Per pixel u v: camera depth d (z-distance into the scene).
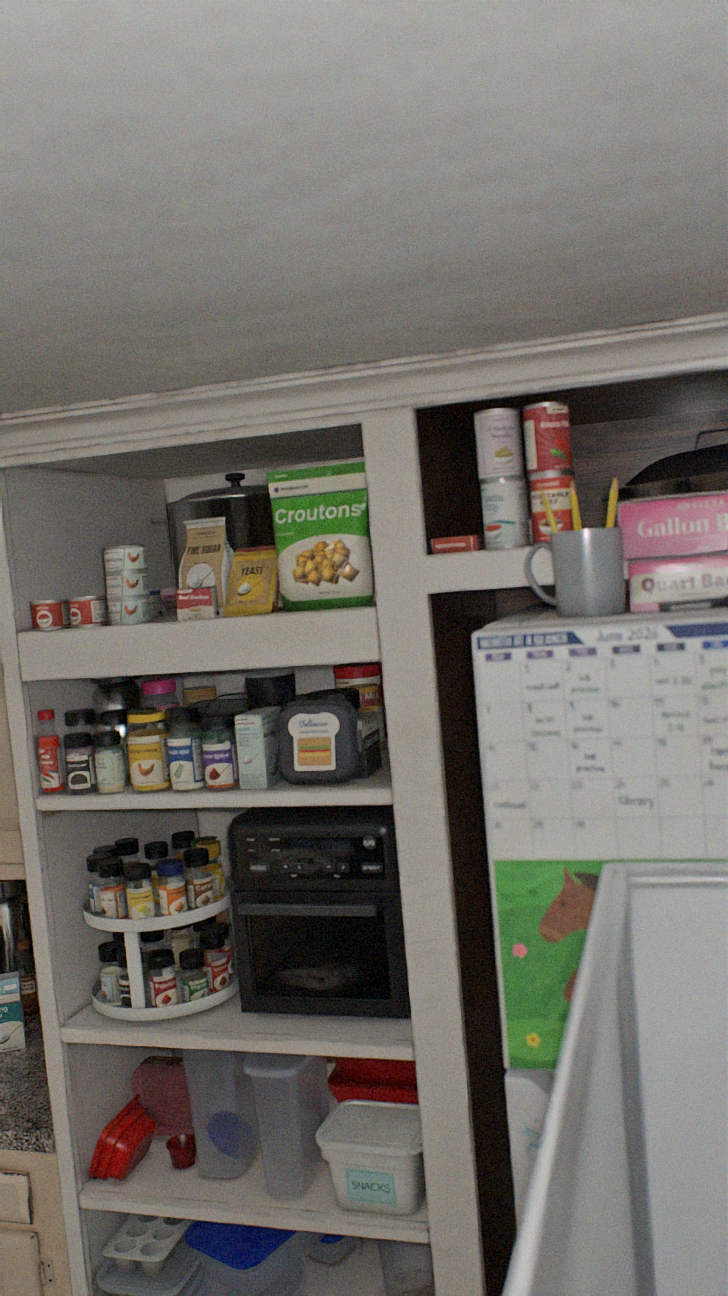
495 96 0.705
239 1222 1.850
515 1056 1.399
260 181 0.822
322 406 1.655
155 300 1.146
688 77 0.701
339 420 1.663
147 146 0.738
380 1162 1.779
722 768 1.290
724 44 0.658
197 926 2.060
